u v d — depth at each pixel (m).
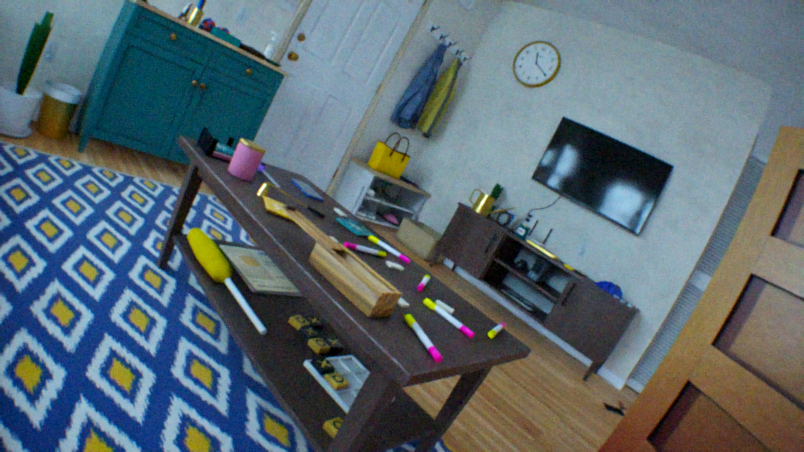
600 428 1.959
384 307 0.804
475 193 3.764
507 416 1.666
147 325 1.089
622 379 2.755
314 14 2.774
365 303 0.790
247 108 2.427
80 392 0.751
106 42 1.989
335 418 0.909
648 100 2.972
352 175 3.581
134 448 0.715
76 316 0.943
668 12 2.513
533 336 3.017
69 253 1.150
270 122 2.960
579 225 3.167
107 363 0.875
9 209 1.130
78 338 0.883
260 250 1.643
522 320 3.301
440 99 3.815
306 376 1.042
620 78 3.131
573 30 3.435
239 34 2.501
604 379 2.830
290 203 1.245
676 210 2.740
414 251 3.609
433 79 3.640
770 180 0.920
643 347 2.714
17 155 1.459
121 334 0.993
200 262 1.278
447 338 0.873
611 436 1.074
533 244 2.951
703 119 2.696
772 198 0.898
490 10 3.887
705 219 2.603
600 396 2.436
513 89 3.707
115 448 0.687
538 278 3.044
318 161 3.409
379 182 3.905
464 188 3.840
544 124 3.478
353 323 0.740
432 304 1.001
